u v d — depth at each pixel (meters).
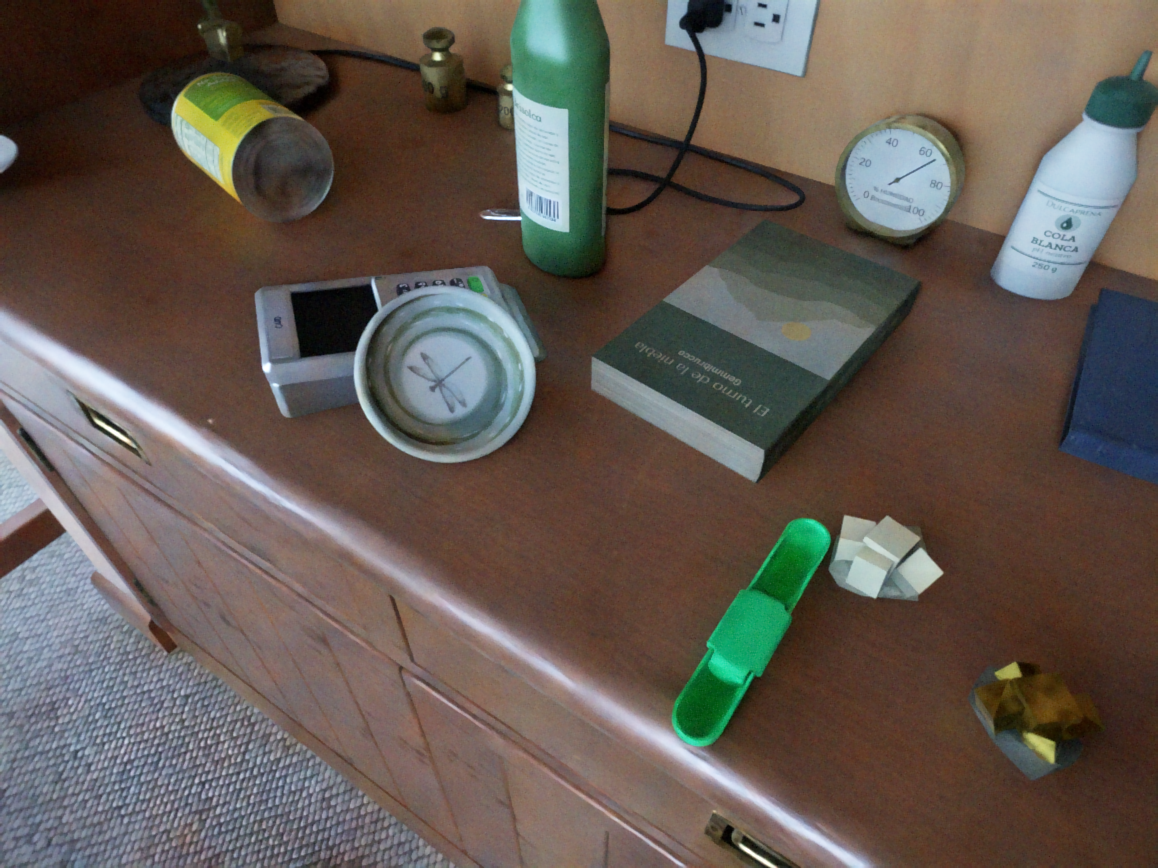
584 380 0.458
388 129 0.681
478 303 0.423
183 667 1.160
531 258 0.536
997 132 0.528
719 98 0.625
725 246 0.556
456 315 0.428
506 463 0.413
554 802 0.541
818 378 0.422
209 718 1.106
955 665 0.335
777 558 0.366
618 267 0.538
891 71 0.542
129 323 0.494
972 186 0.558
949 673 0.332
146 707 1.117
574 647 0.340
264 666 0.870
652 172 0.630
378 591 0.468
